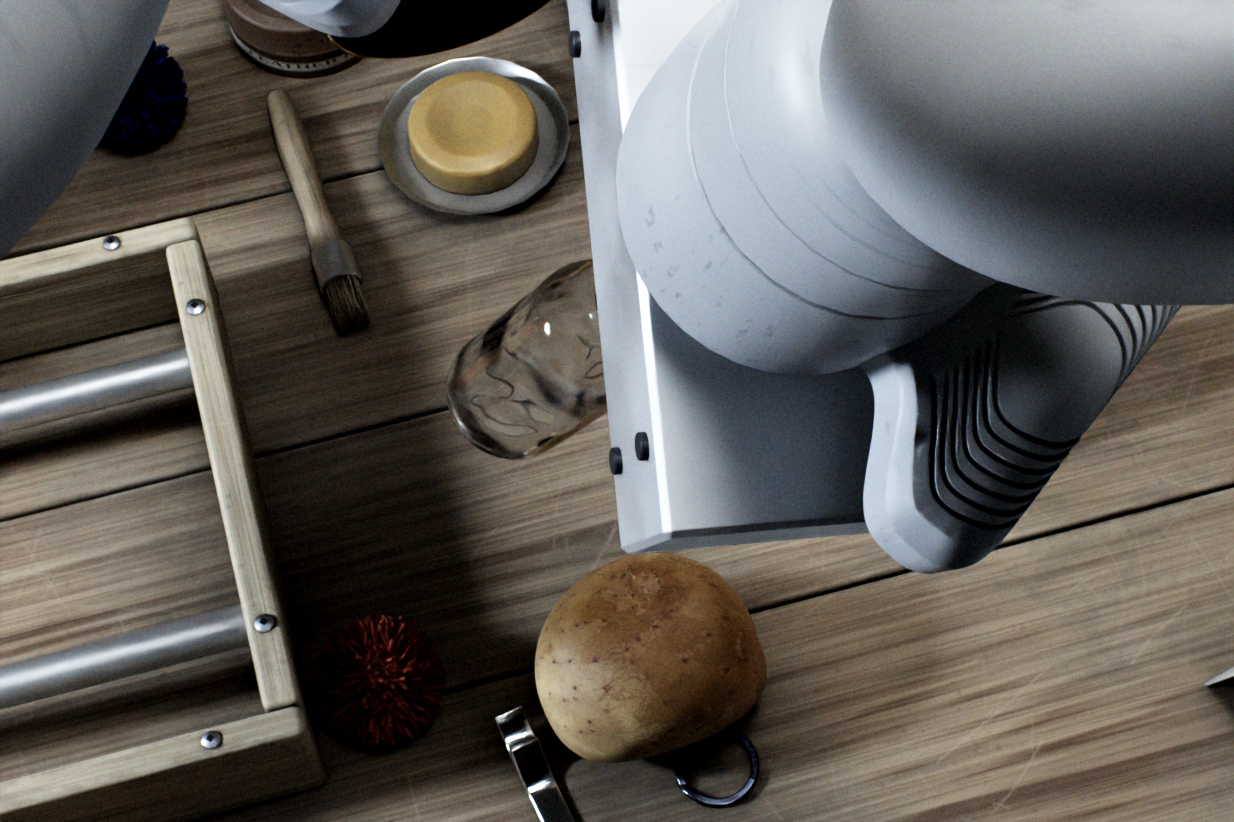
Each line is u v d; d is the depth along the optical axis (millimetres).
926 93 280
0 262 919
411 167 1001
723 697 835
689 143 415
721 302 434
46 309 937
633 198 449
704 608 837
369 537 920
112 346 966
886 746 871
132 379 908
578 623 840
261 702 887
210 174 1007
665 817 861
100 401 909
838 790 864
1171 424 934
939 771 866
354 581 911
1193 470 924
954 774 865
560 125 1007
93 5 236
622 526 509
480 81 1000
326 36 1007
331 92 1026
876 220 366
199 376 890
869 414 482
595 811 862
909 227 305
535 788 864
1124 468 925
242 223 994
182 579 913
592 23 502
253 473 890
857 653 890
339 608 905
